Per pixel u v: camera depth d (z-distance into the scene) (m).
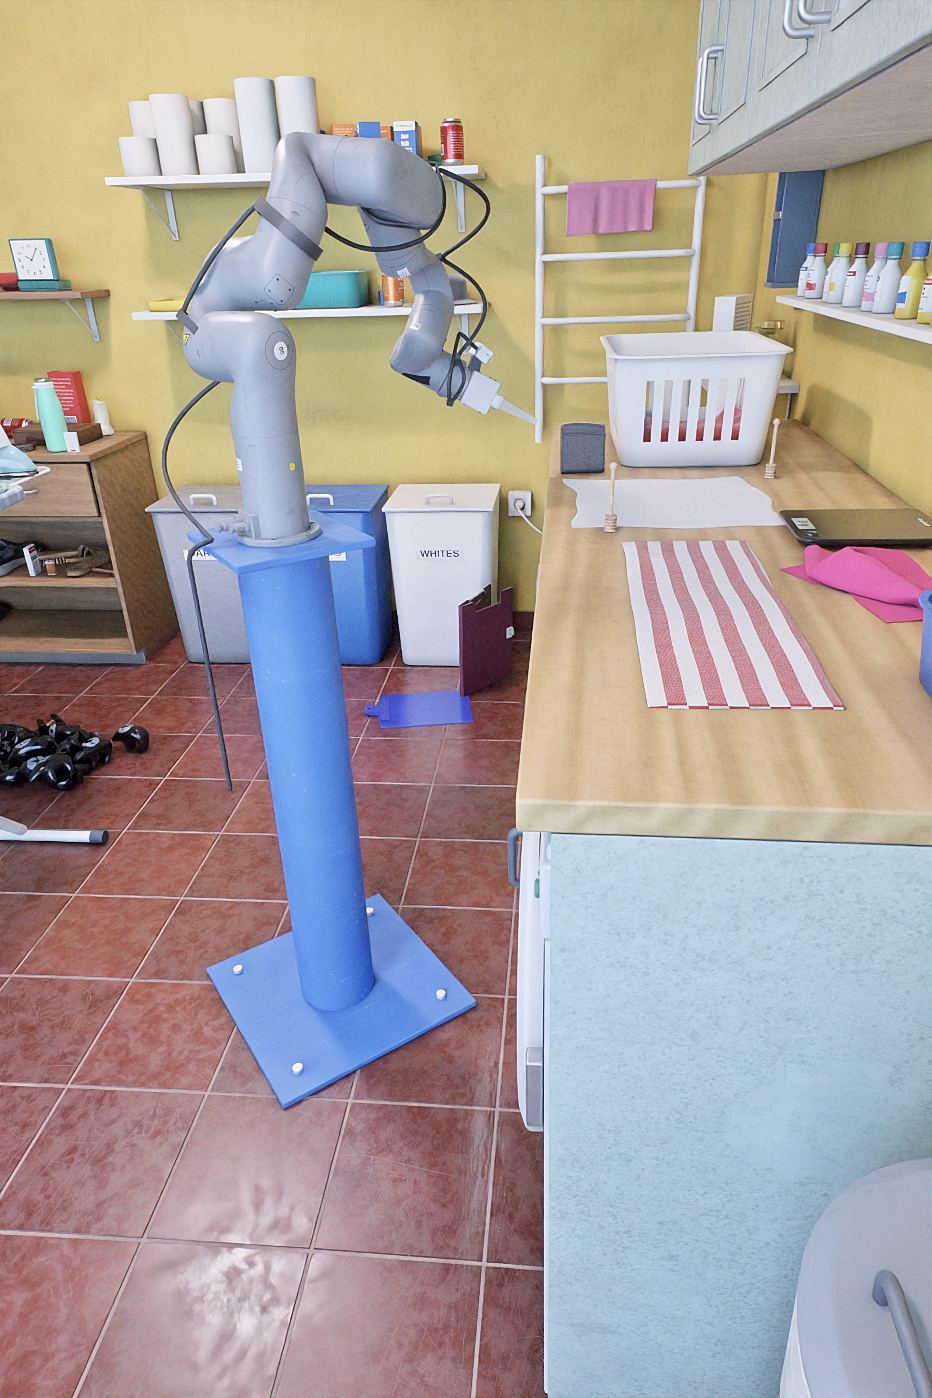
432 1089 1.574
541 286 2.855
